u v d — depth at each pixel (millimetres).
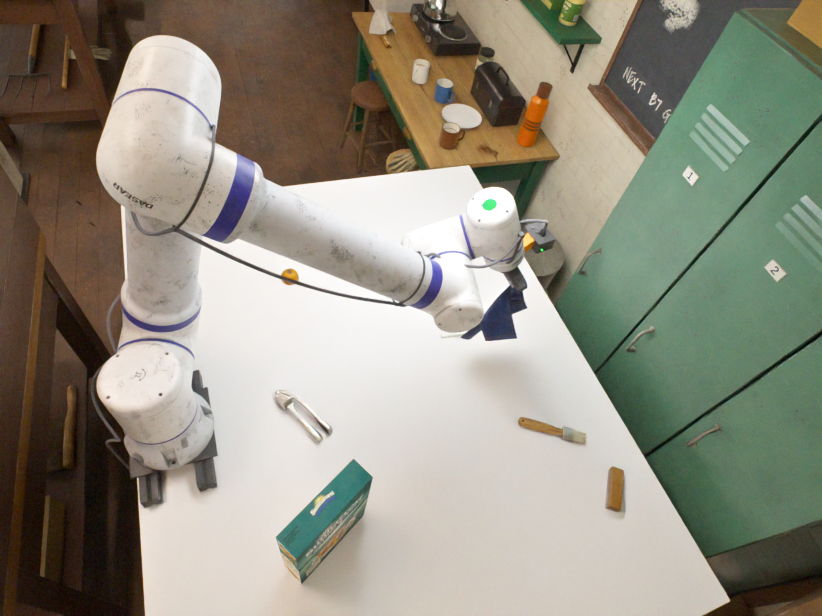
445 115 2507
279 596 1133
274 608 1119
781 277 1099
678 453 1474
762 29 1056
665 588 1270
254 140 3337
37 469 1333
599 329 1715
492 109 2492
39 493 1319
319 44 4152
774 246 1103
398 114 2671
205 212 680
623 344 1615
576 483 1394
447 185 2038
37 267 1522
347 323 1582
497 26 2813
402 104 2525
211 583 1128
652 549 1321
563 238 2581
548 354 1631
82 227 2713
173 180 642
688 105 1242
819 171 993
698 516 1444
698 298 1314
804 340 1077
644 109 1935
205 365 1427
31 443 1326
